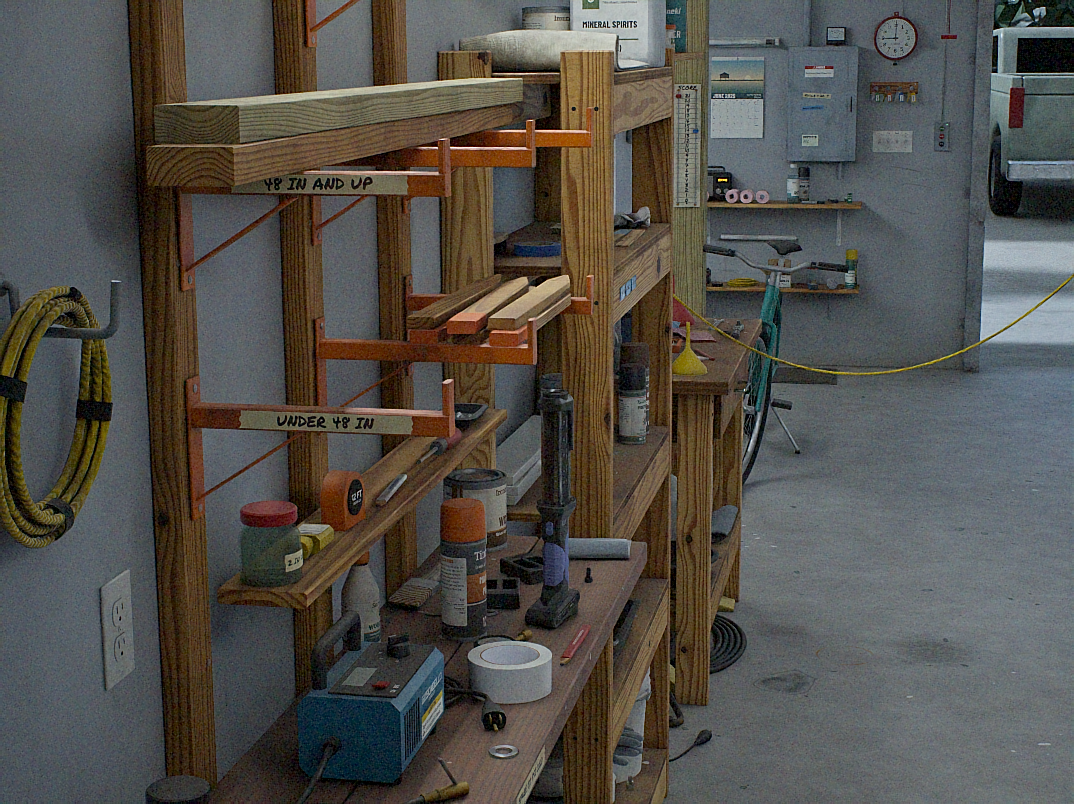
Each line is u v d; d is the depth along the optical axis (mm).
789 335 9905
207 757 2100
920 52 9479
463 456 2820
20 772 1729
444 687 2425
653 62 3667
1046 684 4985
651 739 4227
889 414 8582
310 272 2407
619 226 3871
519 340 2389
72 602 1826
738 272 9893
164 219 1943
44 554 1763
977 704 4838
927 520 6689
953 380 9426
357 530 2352
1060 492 7090
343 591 2542
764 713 4783
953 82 9475
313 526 2280
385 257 2841
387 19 2766
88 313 1720
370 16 2767
